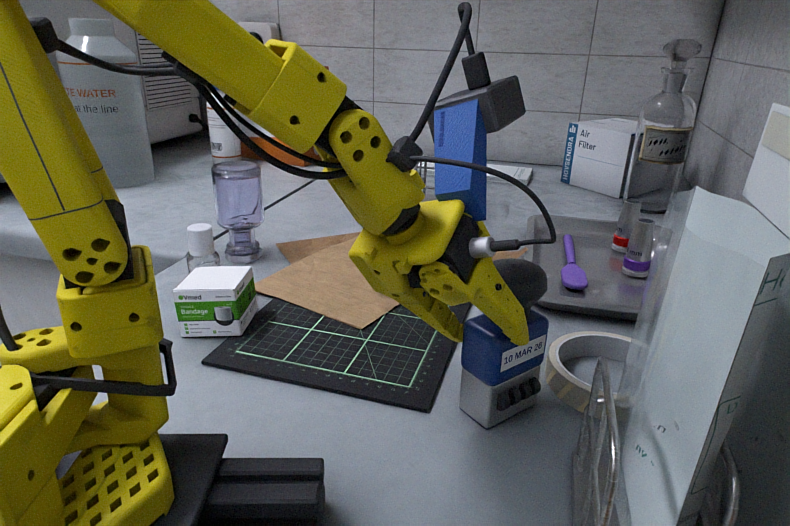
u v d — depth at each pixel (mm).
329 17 1080
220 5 1133
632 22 944
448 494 308
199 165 999
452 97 307
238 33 206
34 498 208
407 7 1034
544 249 652
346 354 429
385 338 452
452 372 416
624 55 965
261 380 401
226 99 221
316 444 342
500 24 1001
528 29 991
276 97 219
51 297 736
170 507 251
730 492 210
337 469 323
